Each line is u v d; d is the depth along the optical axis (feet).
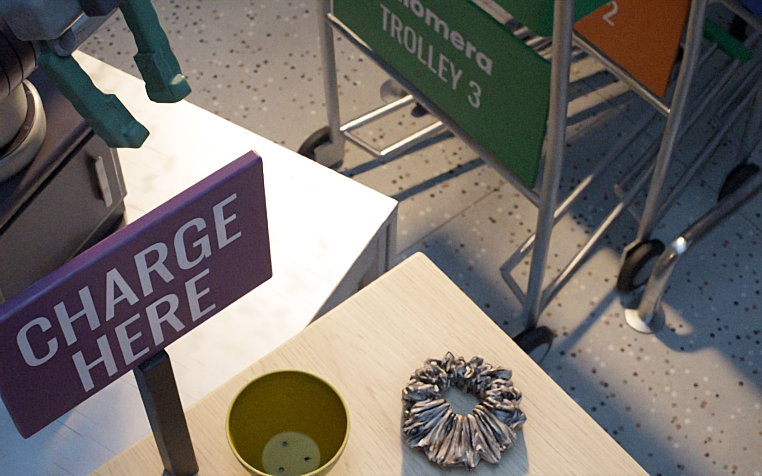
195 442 3.349
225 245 2.648
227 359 3.695
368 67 8.469
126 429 3.544
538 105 5.407
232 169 2.498
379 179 7.881
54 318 2.389
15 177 3.202
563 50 4.873
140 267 2.478
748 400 6.962
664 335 7.222
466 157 8.004
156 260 2.503
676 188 7.285
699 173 7.974
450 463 3.259
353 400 3.440
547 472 3.316
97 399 3.600
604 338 7.205
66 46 2.427
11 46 2.794
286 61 8.491
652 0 5.858
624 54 6.280
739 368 7.091
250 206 2.611
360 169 7.926
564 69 4.972
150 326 2.659
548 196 5.719
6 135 3.131
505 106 5.636
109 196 3.578
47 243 3.418
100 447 3.506
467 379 3.388
